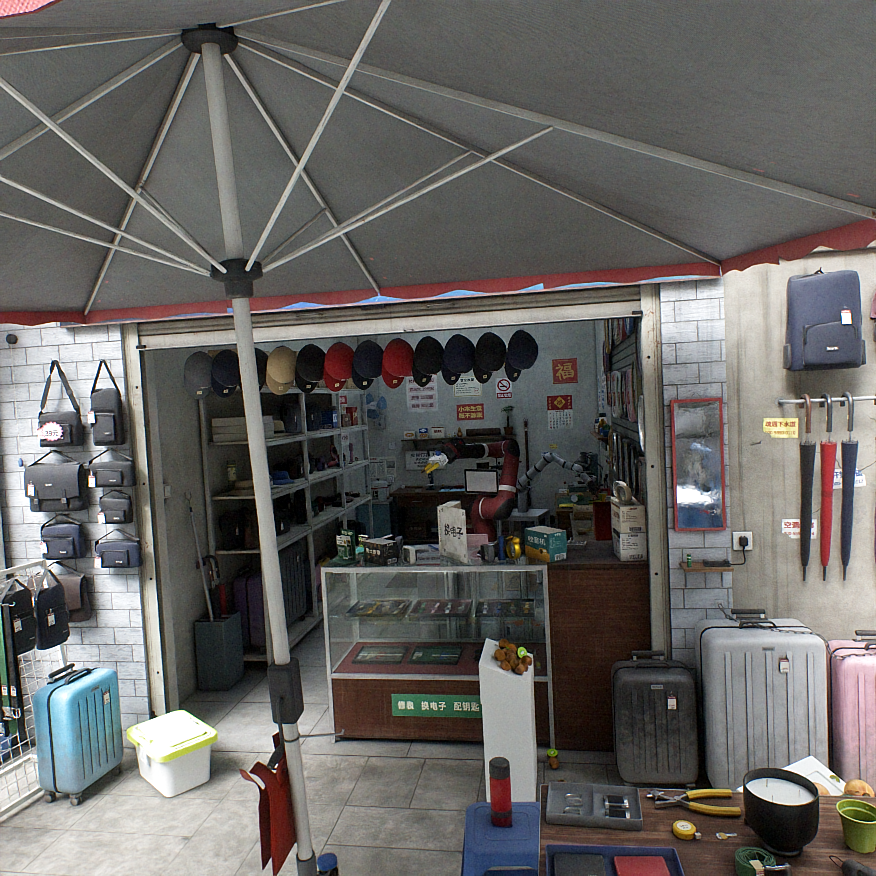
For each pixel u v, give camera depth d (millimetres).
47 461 3800
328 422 6675
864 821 1659
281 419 5822
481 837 2174
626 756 3110
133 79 1725
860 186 1367
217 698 4433
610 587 3473
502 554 3631
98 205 2289
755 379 3191
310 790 3308
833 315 2958
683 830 1700
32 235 2266
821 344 2950
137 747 3498
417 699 3673
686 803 1815
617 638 3483
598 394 8279
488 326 3395
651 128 1363
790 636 2935
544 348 8445
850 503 3047
